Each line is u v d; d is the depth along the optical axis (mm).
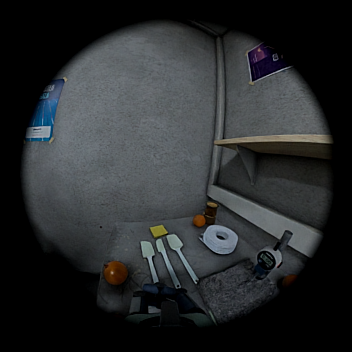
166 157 617
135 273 234
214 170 712
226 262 301
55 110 293
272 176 365
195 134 656
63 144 366
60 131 342
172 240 411
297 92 196
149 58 422
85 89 343
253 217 399
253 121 446
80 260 489
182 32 410
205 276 248
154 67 453
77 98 339
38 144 283
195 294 184
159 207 666
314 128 174
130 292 166
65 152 381
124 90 437
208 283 197
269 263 133
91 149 445
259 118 409
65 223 426
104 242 559
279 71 228
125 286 180
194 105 609
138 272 240
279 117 307
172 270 264
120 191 552
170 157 626
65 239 429
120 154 515
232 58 468
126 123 491
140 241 387
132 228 462
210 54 546
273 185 358
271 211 322
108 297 129
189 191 727
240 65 429
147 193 617
